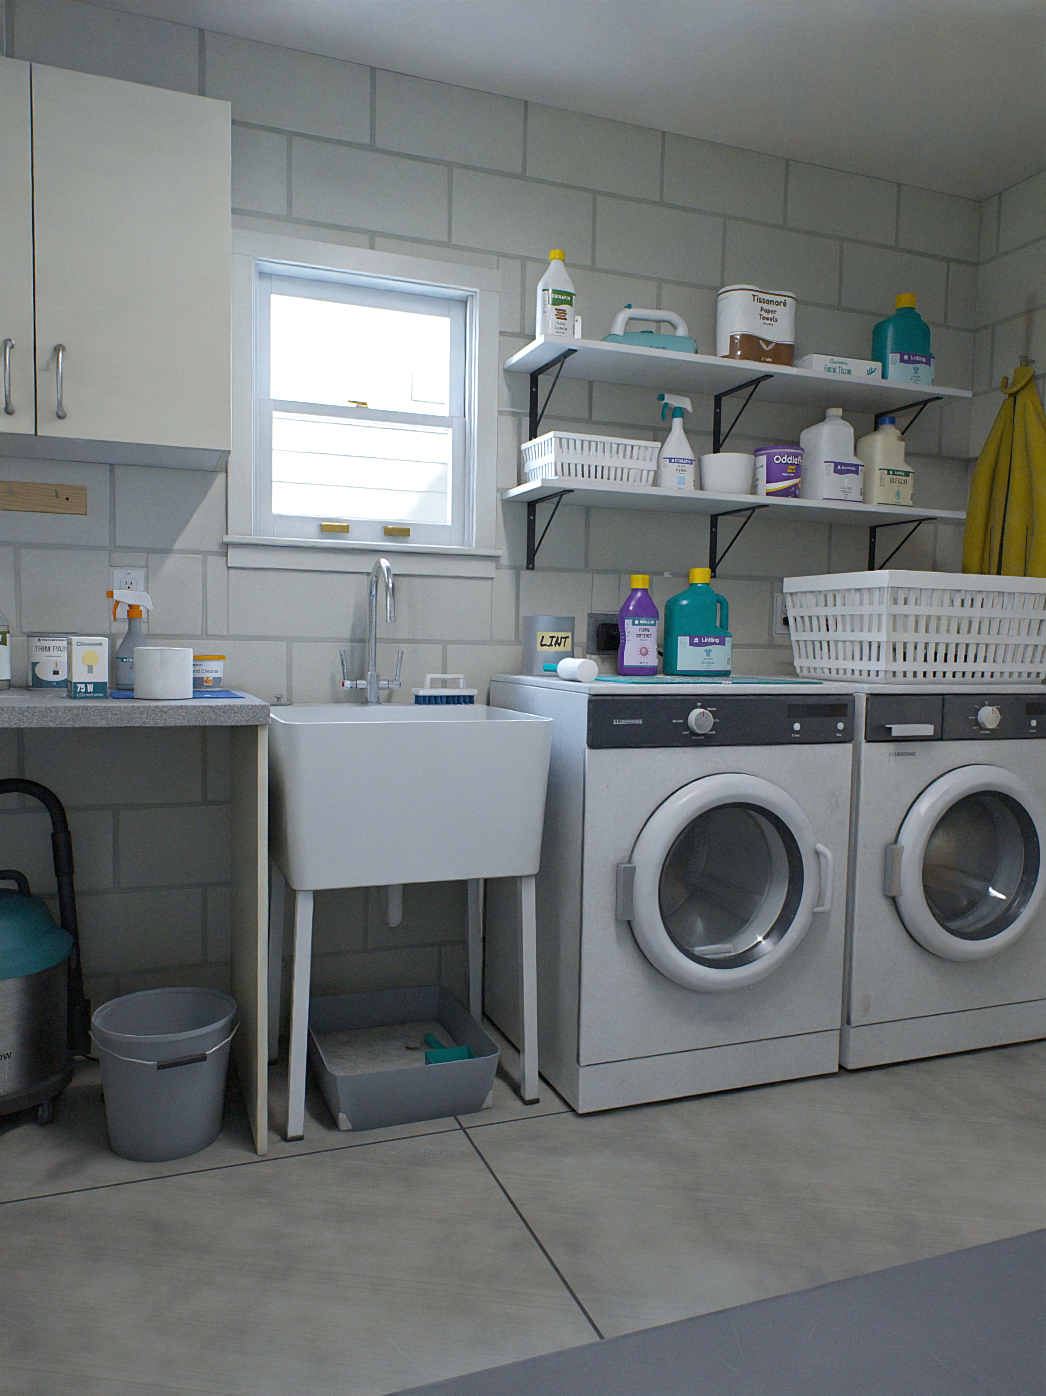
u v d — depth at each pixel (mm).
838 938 2389
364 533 2623
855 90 2581
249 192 2433
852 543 3128
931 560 3242
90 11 2284
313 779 2002
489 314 2651
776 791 2246
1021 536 2978
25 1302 1559
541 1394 242
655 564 2892
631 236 2792
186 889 2499
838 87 2568
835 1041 2411
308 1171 1955
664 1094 2252
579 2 2246
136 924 2463
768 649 3049
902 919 2442
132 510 2391
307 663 2563
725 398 2932
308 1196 1868
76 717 1798
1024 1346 262
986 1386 248
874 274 3085
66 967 2200
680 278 2854
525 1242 1739
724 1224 1804
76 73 2010
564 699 2233
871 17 2280
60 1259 1667
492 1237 1751
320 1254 1694
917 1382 249
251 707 1904
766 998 2329
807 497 2872
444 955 2750
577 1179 1945
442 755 2091
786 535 3040
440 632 2681
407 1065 2341
